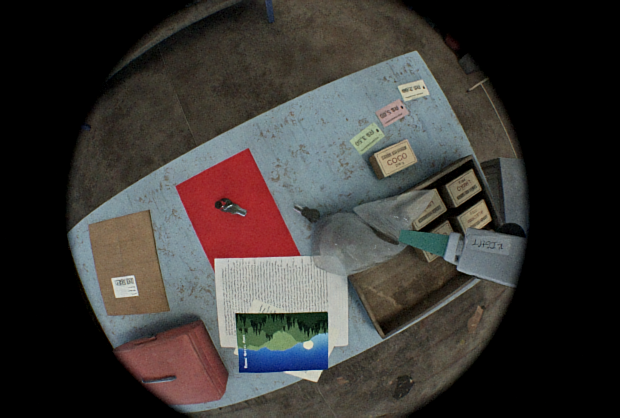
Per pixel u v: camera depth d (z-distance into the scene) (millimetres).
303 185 452
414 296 439
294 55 1256
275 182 453
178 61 1256
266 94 1249
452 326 1213
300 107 457
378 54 1258
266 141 455
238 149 454
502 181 485
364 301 402
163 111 1247
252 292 443
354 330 445
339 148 455
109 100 1250
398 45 1260
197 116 1246
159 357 361
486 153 1242
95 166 1238
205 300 446
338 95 458
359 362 1208
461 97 1252
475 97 1252
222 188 449
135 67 1256
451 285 424
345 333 443
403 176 453
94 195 1233
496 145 1244
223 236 447
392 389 1202
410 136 456
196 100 1248
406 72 460
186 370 361
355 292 447
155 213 451
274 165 454
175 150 1240
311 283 444
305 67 1254
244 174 450
